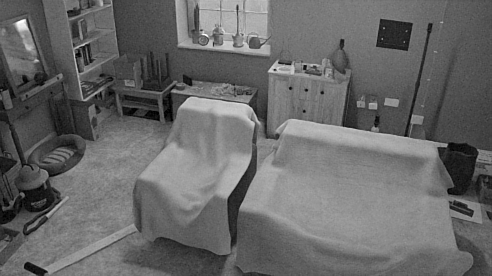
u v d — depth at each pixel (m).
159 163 2.808
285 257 2.476
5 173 3.197
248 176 2.957
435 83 3.769
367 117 4.201
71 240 2.946
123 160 3.928
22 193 3.091
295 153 2.731
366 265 2.286
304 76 3.770
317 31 3.898
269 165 2.793
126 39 4.650
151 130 4.462
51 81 3.674
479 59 3.504
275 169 2.756
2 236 2.906
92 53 4.625
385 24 3.642
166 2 4.242
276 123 4.159
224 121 2.838
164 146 3.006
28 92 3.402
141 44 4.622
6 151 3.534
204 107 2.928
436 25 3.487
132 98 4.745
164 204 2.648
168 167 2.790
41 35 3.794
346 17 3.732
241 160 2.853
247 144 2.869
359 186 2.628
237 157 2.877
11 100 3.371
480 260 2.751
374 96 4.094
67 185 3.555
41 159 3.886
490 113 3.724
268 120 4.162
